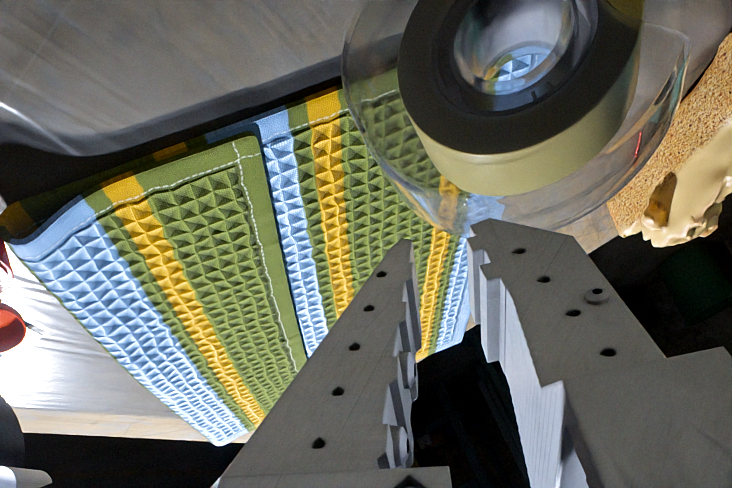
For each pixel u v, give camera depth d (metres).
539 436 0.080
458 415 3.581
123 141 0.199
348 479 0.063
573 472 0.070
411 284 0.100
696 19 0.256
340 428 0.077
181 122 0.201
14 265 0.230
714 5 0.252
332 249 0.295
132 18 0.164
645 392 0.059
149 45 0.173
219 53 0.184
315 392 0.083
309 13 0.183
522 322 0.084
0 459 0.246
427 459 4.166
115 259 0.236
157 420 0.411
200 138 0.204
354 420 0.078
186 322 0.299
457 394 3.987
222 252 0.260
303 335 0.369
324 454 0.075
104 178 0.202
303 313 0.343
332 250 0.296
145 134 0.199
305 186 0.246
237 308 0.306
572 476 0.071
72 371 0.313
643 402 0.058
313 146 0.227
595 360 0.076
